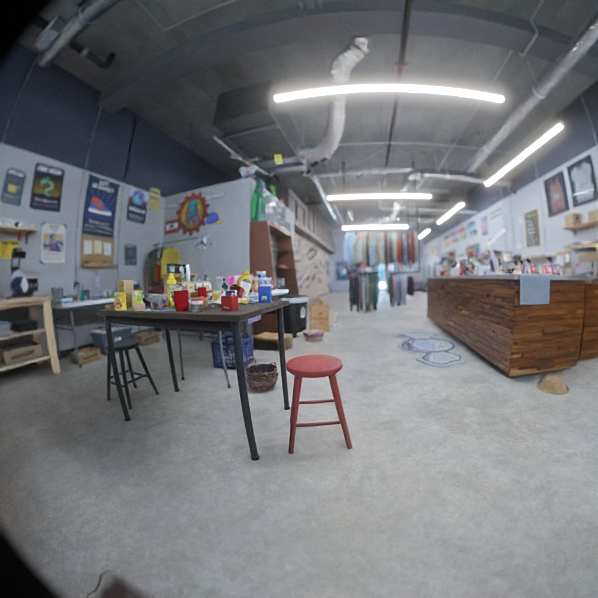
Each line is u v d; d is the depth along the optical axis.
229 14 1.521
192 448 1.041
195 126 3.684
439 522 0.626
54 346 1.523
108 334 1.103
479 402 1.493
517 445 0.957
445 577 0.401
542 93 1.873
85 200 2.247
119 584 0.243
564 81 1.963
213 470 0.906
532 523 0.493
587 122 2.158
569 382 1.465
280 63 2.508
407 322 4.817
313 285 11.450
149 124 3.144
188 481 0.798
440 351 2.751
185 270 2.001
